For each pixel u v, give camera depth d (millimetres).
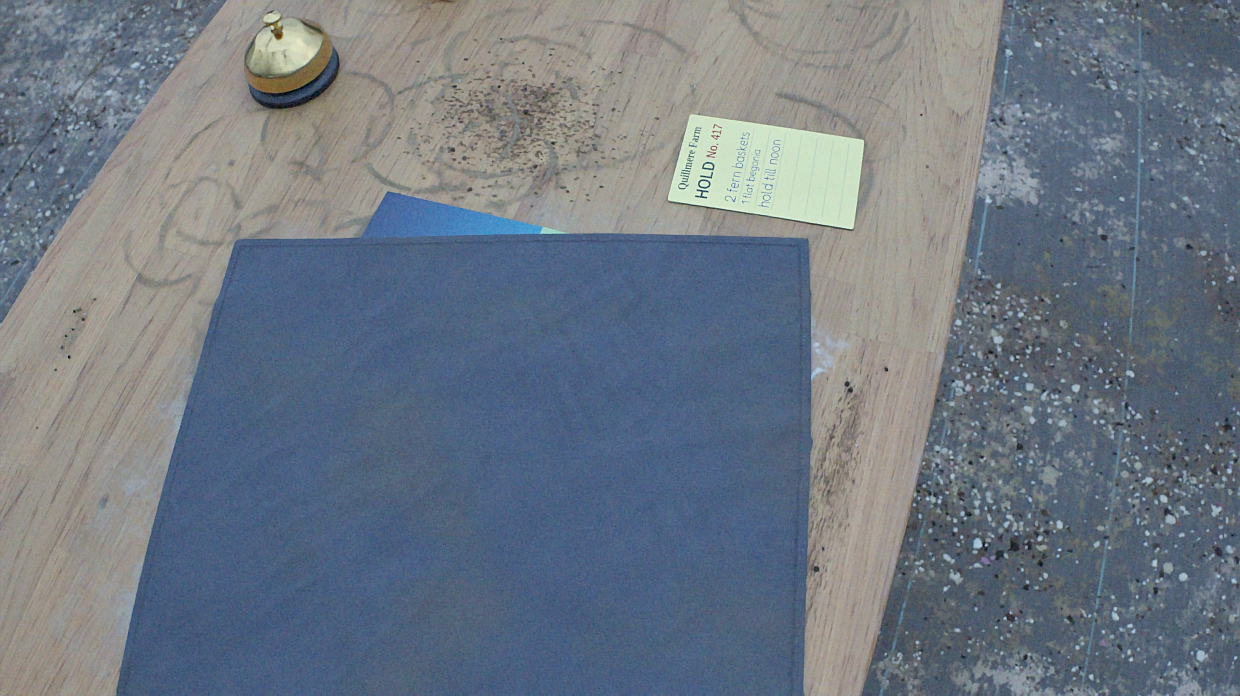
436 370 733
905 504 665
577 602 642
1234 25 2160
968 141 818
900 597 1539
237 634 639
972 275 1828
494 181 822
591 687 613
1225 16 2177
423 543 667
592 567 653
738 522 663
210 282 790
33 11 2458
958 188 794
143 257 809
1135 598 1501
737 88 859
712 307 746
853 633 624
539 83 875
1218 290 1782
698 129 835
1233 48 2118
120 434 724
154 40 2319
